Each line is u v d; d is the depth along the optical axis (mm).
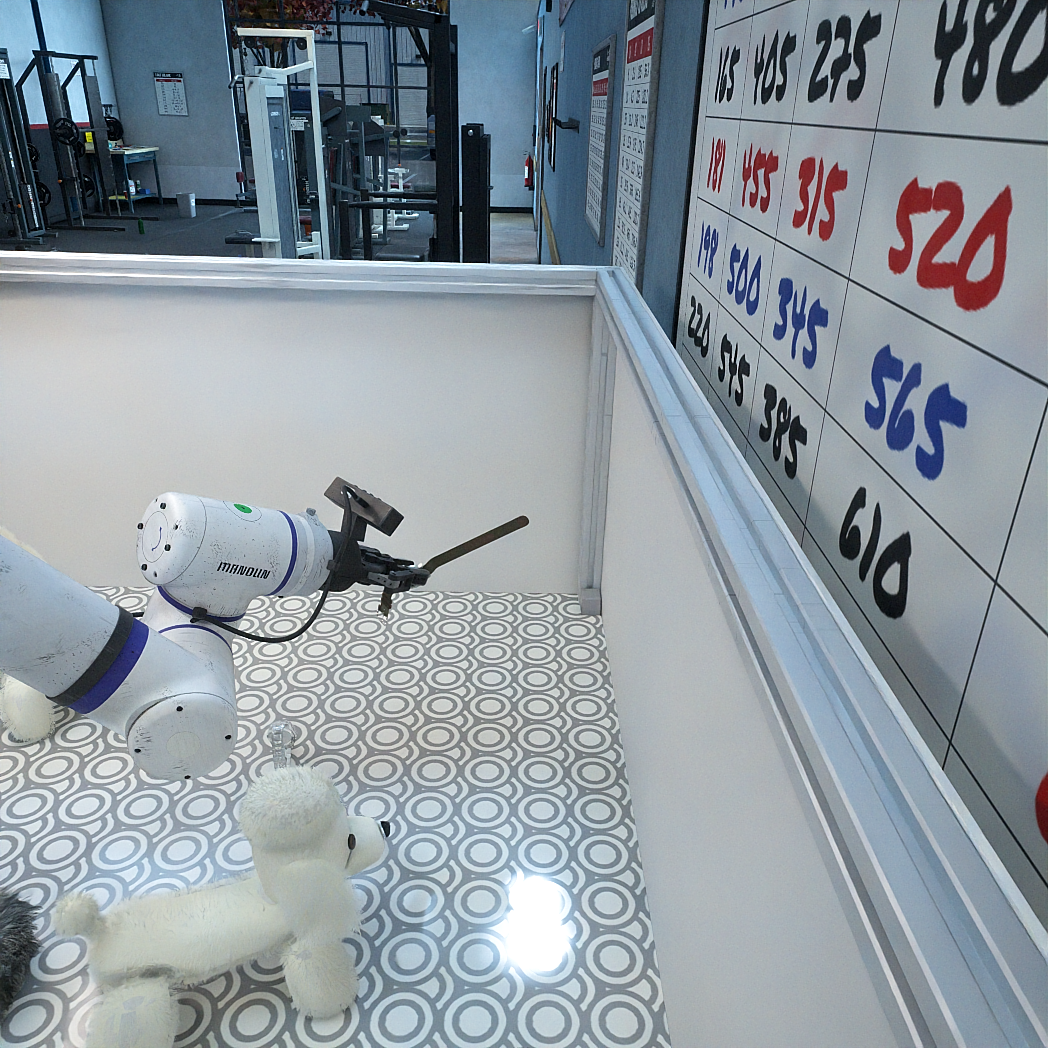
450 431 1582
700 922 777
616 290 1282
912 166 501
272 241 6557
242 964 977
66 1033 905
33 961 977
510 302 1485
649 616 1085
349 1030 911
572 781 1249
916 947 285
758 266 816
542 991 955
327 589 1027
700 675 791
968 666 429
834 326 617
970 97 439
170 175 15298
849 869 345
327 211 9717
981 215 426
